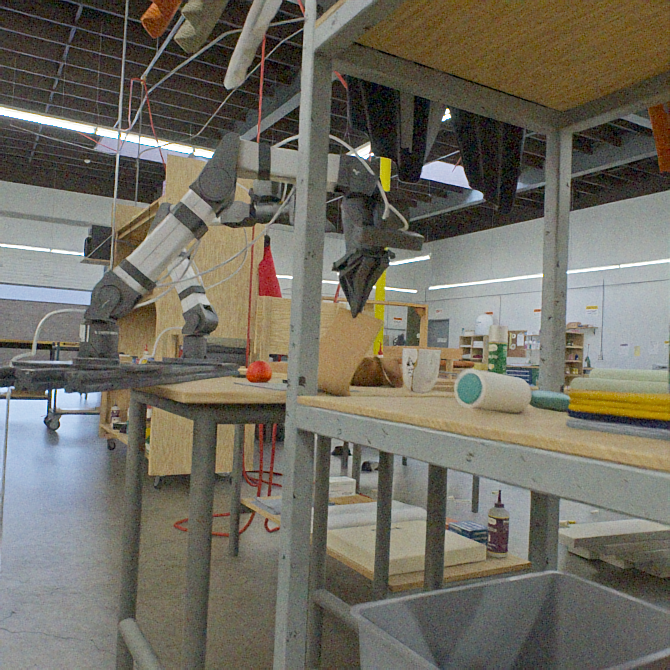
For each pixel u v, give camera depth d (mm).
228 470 4154
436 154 12426
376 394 1239
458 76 1287
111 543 2859
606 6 964
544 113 1347
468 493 4325
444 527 1371
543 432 634
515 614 1188
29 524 3098
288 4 7502
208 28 808
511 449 632
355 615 995
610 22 1008
